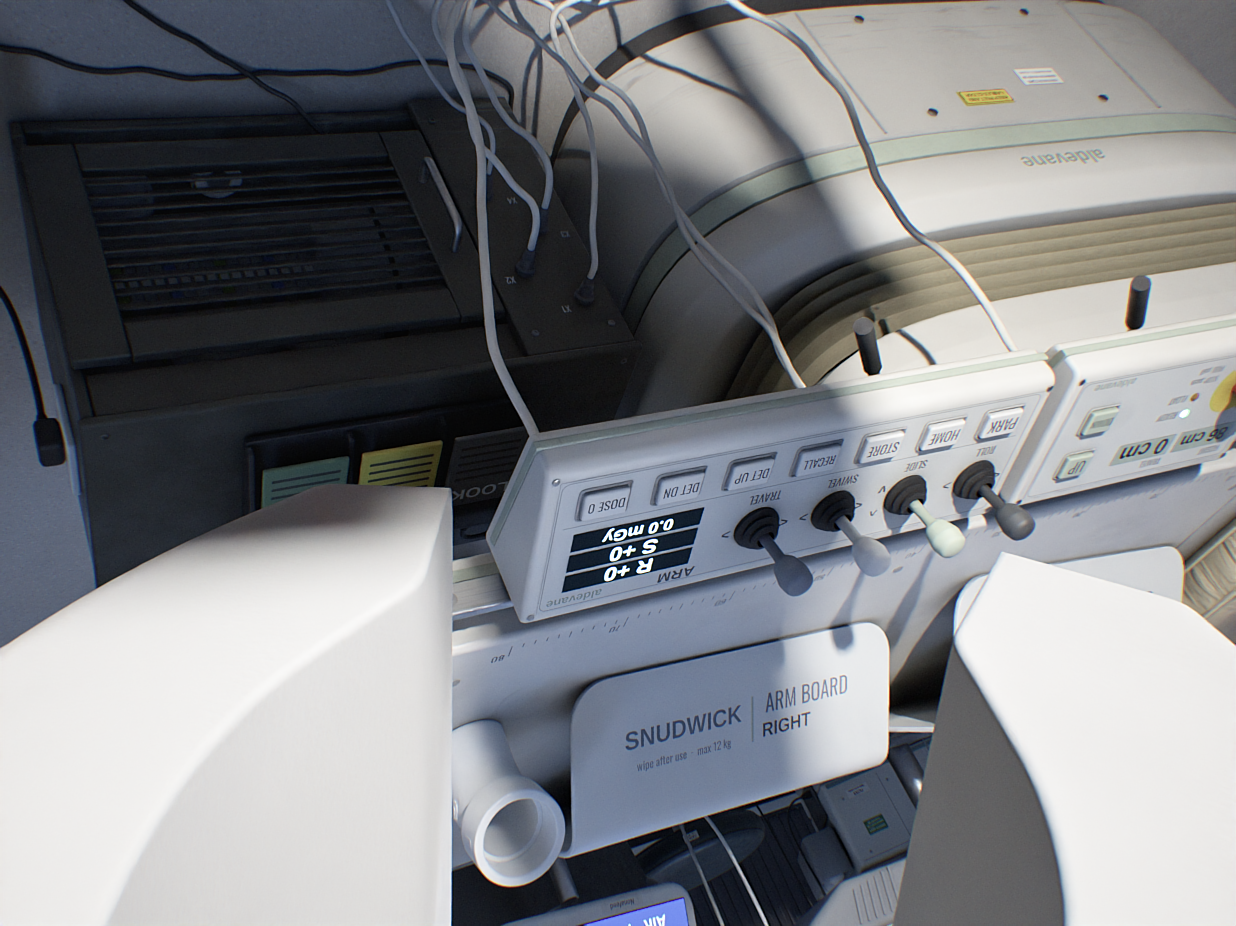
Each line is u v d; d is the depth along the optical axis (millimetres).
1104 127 1532
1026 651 84
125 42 1288
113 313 1147
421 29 1409
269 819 74
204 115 1390
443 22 1413
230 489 1212
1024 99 1524
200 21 1300
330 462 1168
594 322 1301
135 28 1280
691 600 985
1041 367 960
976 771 77
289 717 74
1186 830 65
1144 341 1010
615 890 2140
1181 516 1306
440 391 1218
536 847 972
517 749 1099
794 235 1323
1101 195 1457
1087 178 1451
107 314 1145
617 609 951
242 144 1331
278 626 78
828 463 891
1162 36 1965
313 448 1191
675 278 1375
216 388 1143
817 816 3801
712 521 884
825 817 3696
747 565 942
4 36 1238
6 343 1543
